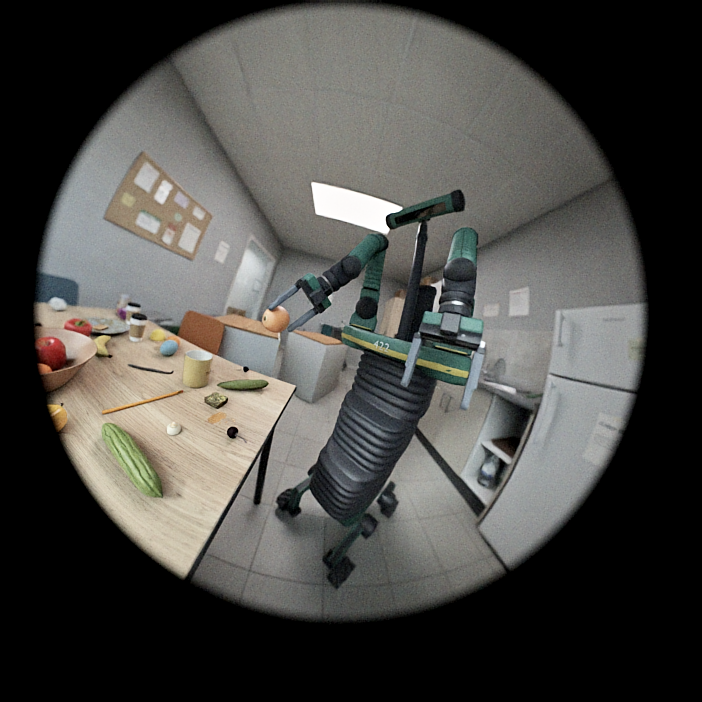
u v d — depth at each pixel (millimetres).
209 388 374
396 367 524
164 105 446
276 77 554
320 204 1992
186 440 191
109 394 156
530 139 456
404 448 487
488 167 813
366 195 1629
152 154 599
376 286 675
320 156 1262
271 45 343
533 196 785
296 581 205
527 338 961
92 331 233
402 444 435
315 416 1469
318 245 3423
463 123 612
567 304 659
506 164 707
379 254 651
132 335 356
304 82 597
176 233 1142
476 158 800
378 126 857
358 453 439
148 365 311
